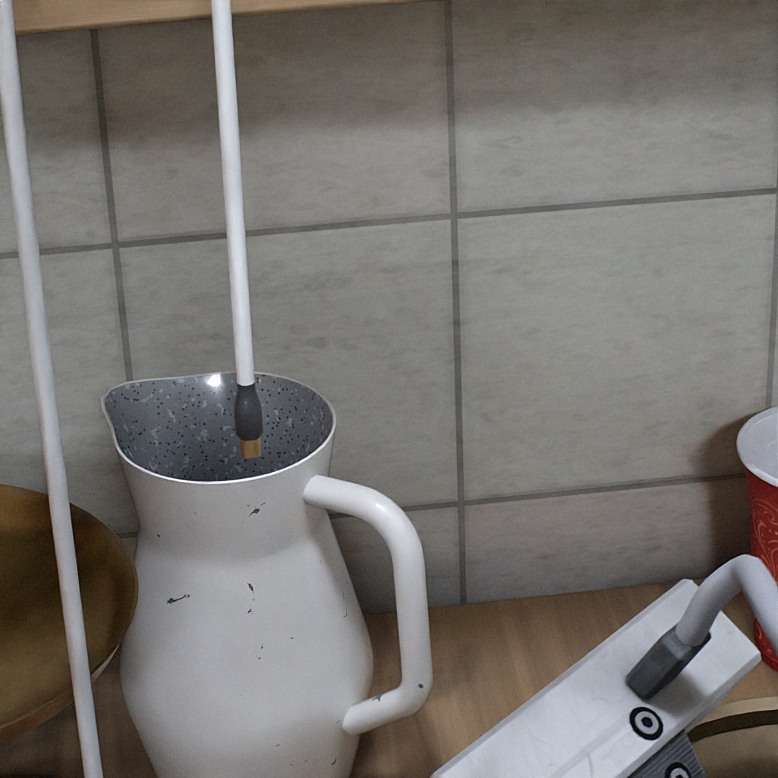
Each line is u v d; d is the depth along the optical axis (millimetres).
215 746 824
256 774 834
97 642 756
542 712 420
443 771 402
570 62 900
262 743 823
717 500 1019
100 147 891
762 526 904
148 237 914
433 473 991
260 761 829
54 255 913
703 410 993
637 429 993
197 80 882
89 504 976
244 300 601
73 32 865
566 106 909
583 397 981
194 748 828
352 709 840
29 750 909
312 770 845
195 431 855
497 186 924
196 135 894
